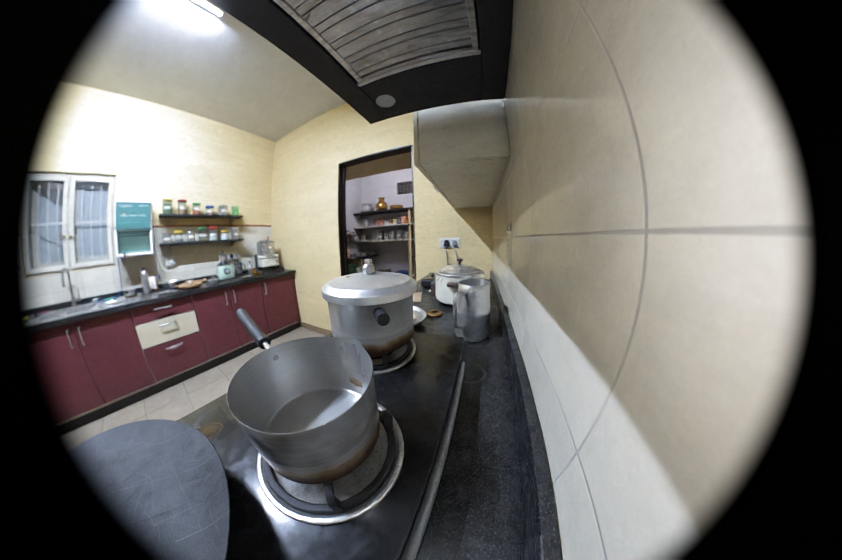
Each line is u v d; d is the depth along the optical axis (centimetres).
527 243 38.2
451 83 38.4
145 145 65.4
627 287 8.7
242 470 9.6
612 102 7.2
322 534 6.1
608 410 7.7
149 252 80.2
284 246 230.4
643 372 5.9
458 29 22.2
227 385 101.8
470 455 20.3
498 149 49.4
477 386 36.4
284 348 19.7
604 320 11.0
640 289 7.4
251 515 5.4
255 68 90.8
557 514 6.7
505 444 21.1
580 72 9.2
